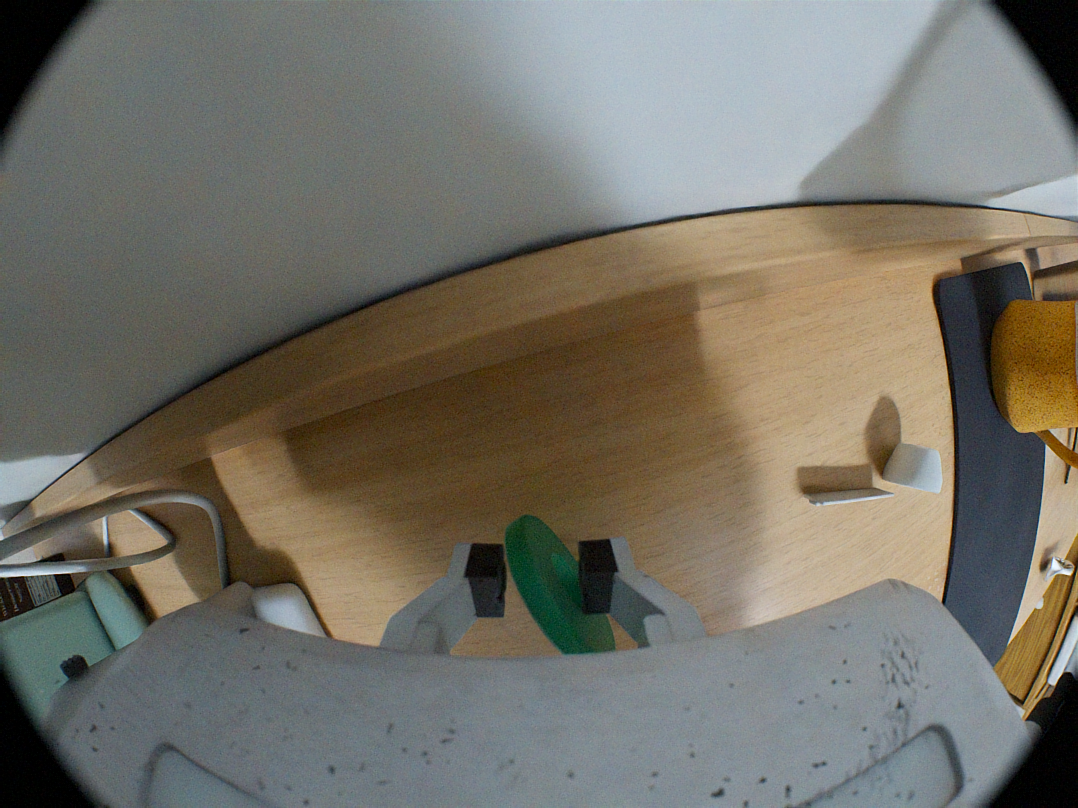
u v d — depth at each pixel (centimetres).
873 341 13.2
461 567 9.3
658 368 13.6
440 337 7.9
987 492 12.4
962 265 12.7
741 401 13.5
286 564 14.4
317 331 8.0
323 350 8.0
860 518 13.4
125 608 12.7
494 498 13.9
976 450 12.5
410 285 8.2
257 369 8.0
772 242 7.5
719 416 13.6
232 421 8.2
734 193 7.0
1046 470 12.2
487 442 13.9
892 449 13.3
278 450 14.3
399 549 14.1
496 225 6.5
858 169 5.7
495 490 13.9
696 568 13.7
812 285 13.1
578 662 5.6
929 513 13.2
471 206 5.6
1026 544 12.0
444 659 5.7
